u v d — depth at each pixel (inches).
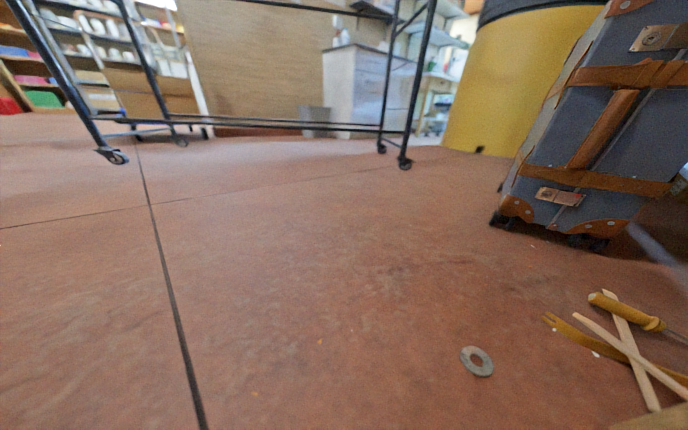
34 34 24.94
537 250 18.57
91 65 118.52
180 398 7.98
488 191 33.00
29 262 13.88
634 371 9.01
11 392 7.86
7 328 9.96
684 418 5.87
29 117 90.05
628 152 14.42
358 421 7.67
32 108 104.72
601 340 11.11
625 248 19.72
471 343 10.56
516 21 52.01
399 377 9.02
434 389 8.70
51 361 8.84
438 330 11.11
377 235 19.35
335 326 10.98
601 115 13.76
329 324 11.07
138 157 39.96
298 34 68.90
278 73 70.73
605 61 13.23
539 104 56.14
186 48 65.82
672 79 12.06
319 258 15.91
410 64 82.53
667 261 18.15
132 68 127.92
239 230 18.81
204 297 12.16
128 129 73.64
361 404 8.12
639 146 14.05
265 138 72.42
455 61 107.79
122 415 7.46
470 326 11.42
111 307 11.25
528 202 18.89
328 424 7.55
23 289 11.96
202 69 58.95
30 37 24.95
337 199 26.61
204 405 7.83
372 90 77.48
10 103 97.54
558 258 17.65
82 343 9.55
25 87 107.41
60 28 99.20
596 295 12.30
